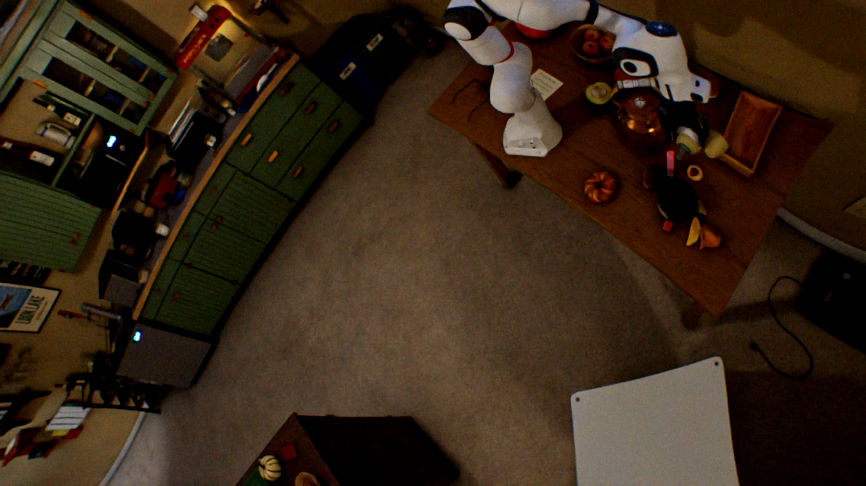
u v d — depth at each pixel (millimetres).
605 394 975
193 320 2888
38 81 1549
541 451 1793
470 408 2031
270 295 2998
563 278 2012
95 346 2847
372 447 1644
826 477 1160
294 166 2778
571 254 2028
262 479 1419
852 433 1162
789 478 1204
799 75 910
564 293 1987
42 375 2638
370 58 2802
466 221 2376
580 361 1849
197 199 2393
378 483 1435
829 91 888
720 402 807
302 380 2604
